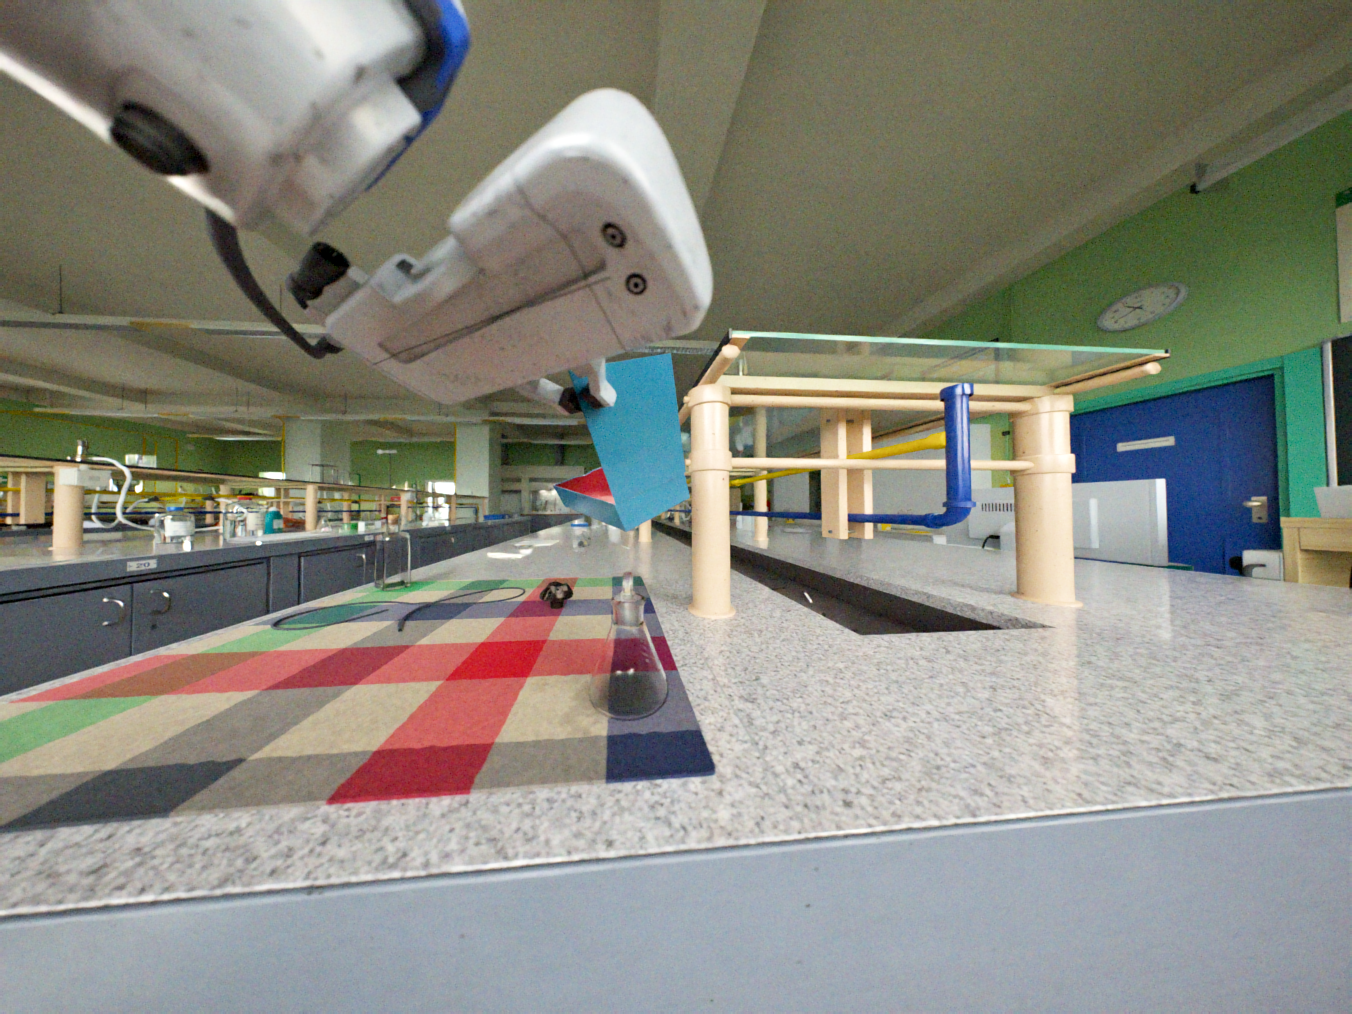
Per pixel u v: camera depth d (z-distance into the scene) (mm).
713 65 1233
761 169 1786
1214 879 147
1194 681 253
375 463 7872
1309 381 1389
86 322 2411
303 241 2256
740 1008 153
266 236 2019
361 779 161
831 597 734
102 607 904
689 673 268
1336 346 1337
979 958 136
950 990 162
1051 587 457
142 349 3402
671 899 125
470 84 1424
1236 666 276
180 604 1067
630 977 124
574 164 74
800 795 154
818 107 1510
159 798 151
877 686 247
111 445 5886
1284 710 217
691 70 1247
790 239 2252
